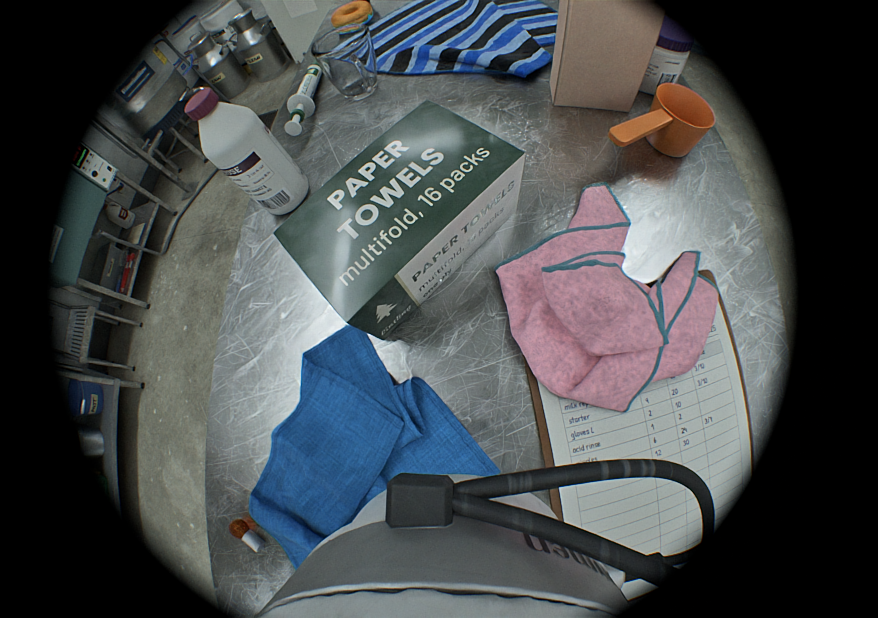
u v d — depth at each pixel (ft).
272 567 0.801
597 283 0.710
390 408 0.864
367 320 0.772
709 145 0.942
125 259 5.032
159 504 3.936
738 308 0.756
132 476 4.219
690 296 0.771
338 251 0.762
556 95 1.084
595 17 0.714
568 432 0.772
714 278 0.797
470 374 0.891
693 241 0.857
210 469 0.955
